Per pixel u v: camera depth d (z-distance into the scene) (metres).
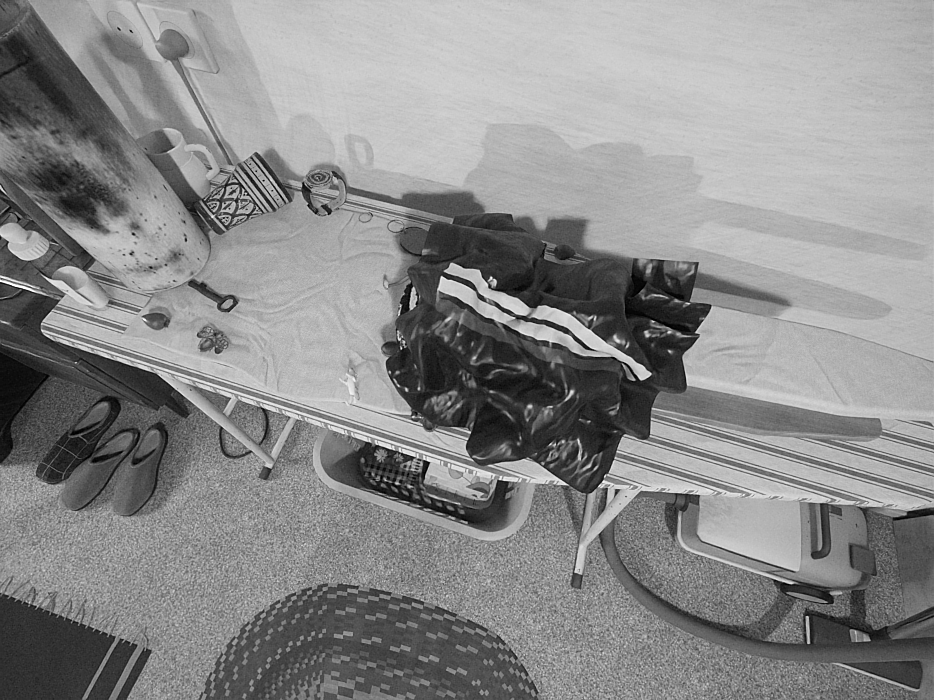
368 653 1.127
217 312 0.594
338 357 0.564
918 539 1.197
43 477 1.290
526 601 1.186
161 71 0.730
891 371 0.436
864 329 0.739
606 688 1.099
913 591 1.172
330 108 0.690
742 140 0.543
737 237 0.663
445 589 1.199
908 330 0.713
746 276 0.720
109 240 0.515
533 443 0.412
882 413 0.419
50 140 0.419
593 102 0.559
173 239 0.564
